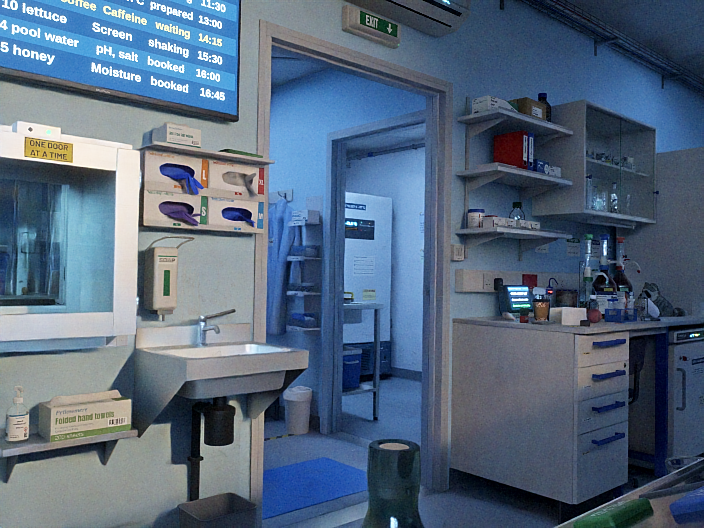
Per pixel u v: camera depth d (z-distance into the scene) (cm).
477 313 352.9
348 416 504.5
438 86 329.9
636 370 343.0
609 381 303.7
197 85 232.3
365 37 294.7
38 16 196.4
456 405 334.8
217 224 236.9
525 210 384.3
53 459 205.4
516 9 378.4
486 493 329.9
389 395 596.4
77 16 204.2
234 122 250.3
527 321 311.5
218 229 236.5
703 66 528.3
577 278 414.1
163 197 222.7
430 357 335.5
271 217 491.3
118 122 219.7
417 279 684.8
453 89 339.5
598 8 418.9
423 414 339.8
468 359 329.7
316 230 460.3
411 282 691.3
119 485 219.7
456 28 319.5
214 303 244.3
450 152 336.2
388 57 307.0
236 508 234.1
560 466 289.4
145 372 215.9
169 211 227.8
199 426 235.9
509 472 309.5
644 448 368.4
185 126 227.5
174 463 233.2
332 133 448.4
